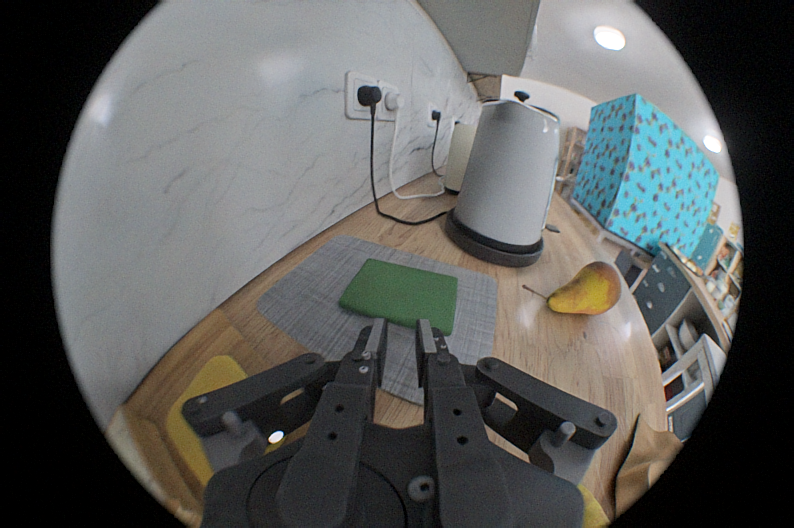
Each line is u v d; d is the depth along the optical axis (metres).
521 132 0.167
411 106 0.415
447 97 0.633
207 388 0.074
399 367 0.136
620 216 0.764
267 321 0.160
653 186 0.476
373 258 0.250
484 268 0.243
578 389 0.096
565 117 2.017
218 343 0.112
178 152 0.080
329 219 0.309
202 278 0.137
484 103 0.195
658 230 0.542
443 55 0.463
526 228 0.221
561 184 2.441
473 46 0.451
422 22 0.278
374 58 0.236
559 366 0.122
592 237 0.358
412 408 0.110
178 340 0.106
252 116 0.133
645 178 0.507
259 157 0.164
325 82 0.189
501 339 0.156
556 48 0.788
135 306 0.060
